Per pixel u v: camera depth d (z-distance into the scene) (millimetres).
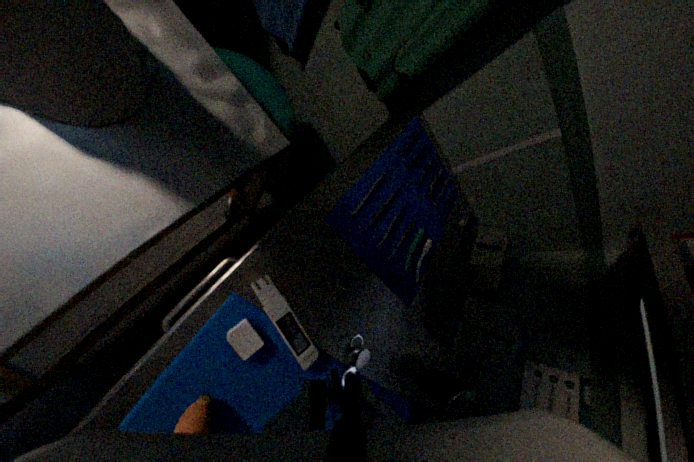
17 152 175
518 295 677
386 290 398
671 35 271
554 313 570
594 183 481
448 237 573
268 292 252
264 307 255
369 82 623
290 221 291
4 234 166
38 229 181
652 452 302
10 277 166
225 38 789
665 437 222
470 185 700
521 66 411
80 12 140
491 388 545
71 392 607
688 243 329
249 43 747
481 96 493
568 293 580
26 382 459
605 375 411
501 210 702
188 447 55
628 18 285
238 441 59
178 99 268
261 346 250
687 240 333
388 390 375
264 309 247
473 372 548
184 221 292
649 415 333
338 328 322
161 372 189
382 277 391
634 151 398
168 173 256
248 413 232
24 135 178
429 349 468
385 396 369
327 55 628
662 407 240
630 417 349
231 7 667
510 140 529
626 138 392
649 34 283
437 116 590
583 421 387
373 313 371
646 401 348
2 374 429
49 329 595
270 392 250
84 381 631
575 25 326
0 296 161
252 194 629
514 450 55
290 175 1206
